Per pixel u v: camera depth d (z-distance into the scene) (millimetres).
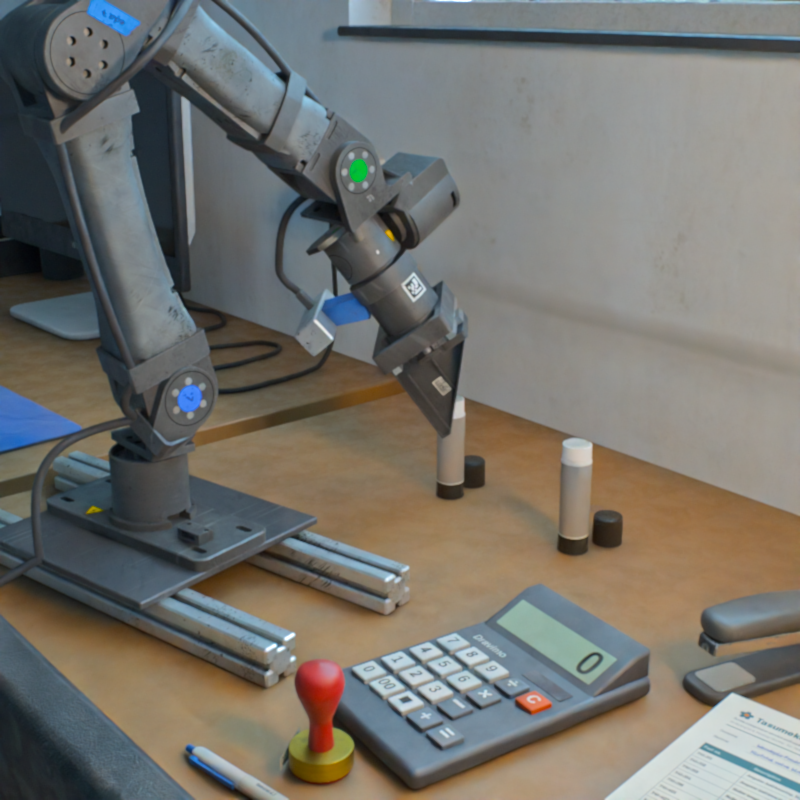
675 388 1147
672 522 1044
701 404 1126
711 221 1076
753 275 1053
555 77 1183
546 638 806
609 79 1132
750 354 1072
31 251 2004
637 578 942
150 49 768
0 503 1081
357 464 1176
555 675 775
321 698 675
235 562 897
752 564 965
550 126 1202
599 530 993
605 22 1202
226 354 1544
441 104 1319
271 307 1669
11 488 1145
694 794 640
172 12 820
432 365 1045
